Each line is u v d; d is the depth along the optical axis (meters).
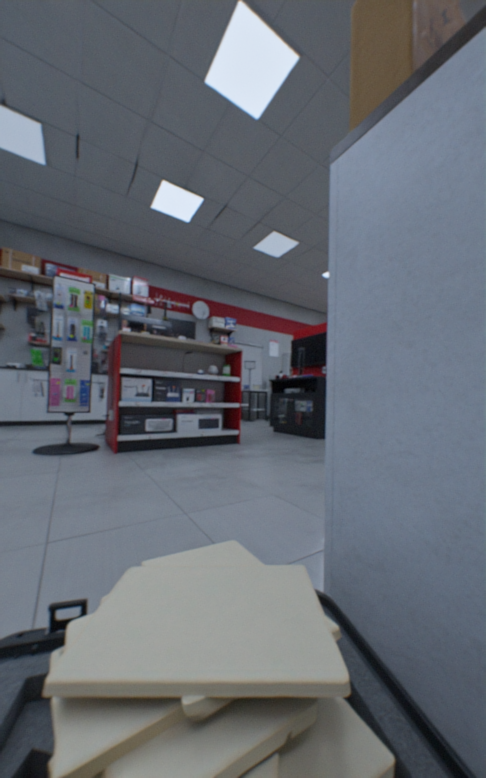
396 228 0.409
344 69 2.200
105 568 0.713
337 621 0.411
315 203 3.690
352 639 0.379
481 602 0.311
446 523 0.342
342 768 0.180
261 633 0.219
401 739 0.265
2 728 0.271
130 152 2.994
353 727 0.204
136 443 2.268
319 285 6.273
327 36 2.004
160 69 2.231
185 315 5.795
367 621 0.426
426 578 0.359
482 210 0.323
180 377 2.666
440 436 0.351
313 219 4.013
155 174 3.277
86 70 2.253
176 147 2.920
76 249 4.728
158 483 1.435
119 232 4.452
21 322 4.315
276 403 4.057
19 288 4.305
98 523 0.964
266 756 0.176
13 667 0.326
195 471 1.693
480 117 0.327
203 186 3.447
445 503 0.344
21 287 4.319
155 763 0.162
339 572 0.472
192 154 2.999
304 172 3.196
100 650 0.206
